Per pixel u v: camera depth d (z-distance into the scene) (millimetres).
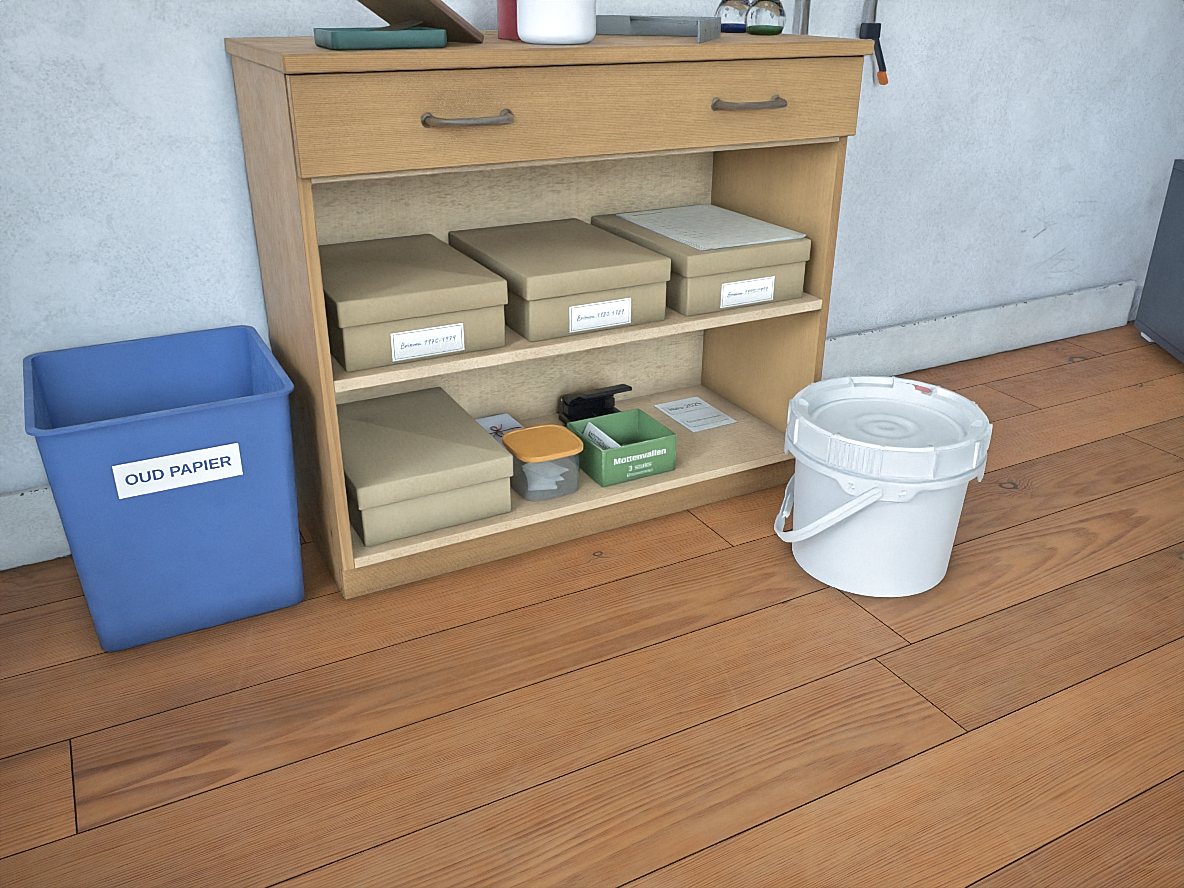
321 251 1609
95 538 1339
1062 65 2349
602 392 1874
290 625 1487
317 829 1131
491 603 1544
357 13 1571
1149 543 1725
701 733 1280
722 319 1657
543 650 1436
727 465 1792
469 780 1202
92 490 1310
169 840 1115
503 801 1172
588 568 1638
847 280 2281
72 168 1466
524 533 1666
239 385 1661
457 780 1202
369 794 1180
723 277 1654
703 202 1981
